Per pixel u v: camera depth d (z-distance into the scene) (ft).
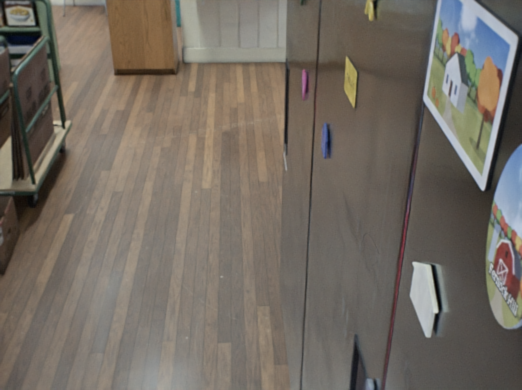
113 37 18.282
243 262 10.798
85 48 21.189
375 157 2.485
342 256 3.292
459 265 1.573
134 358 8.824
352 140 2.960
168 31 18.271
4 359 8.789
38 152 12.679
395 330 2.219
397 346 2.195
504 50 1.276
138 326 9.391
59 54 20.603
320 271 4.157
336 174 3.440
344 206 3.206
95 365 8.704
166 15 18.046
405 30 2.027
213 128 15.625
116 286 10.206
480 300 1.442
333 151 3.530
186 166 13.853
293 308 6.173
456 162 1.582
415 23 1.915
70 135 15.195
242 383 8.442
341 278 3.335
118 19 18.038
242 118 16.181
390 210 2.260
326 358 3.947
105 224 11.798
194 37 19.644
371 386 2.553
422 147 1.865
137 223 11.837
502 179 1.280
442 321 1.711
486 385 1.416
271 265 10.731
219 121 16.002
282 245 7.476
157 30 18.242
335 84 3.423
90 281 10.313
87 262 10.763
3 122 13.071
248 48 19.847
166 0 17.842
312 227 4.547
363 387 2.771
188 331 9.305
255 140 15.042
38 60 12.402
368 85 2.592
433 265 1.780
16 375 8.535
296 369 5.967
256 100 17.264
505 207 1.268
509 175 1.247
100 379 8.484
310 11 4.454
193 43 19.734
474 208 1.469
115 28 18.158
